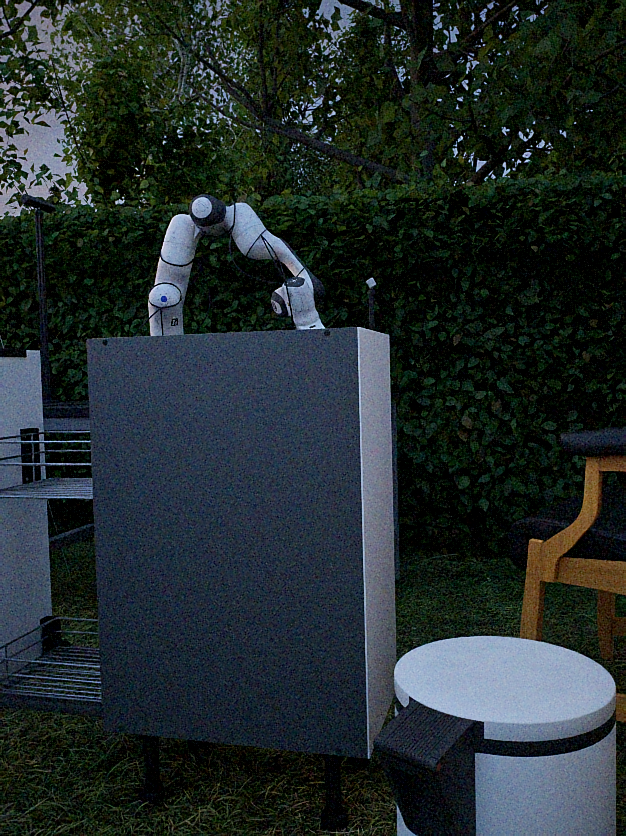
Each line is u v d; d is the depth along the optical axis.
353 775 1.533
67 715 1.839
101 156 8.103
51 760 1.627
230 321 3.303
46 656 1.701
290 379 1.294
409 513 3.177
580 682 0.889
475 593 2.711
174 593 1.372
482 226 3.032
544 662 0.945
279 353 1.296
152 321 2.554
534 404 3.008
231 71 12.433
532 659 0.955
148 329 3.373
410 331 3.130
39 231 2.759
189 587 1.364
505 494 2.987
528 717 0.816
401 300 3.120
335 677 1.303
